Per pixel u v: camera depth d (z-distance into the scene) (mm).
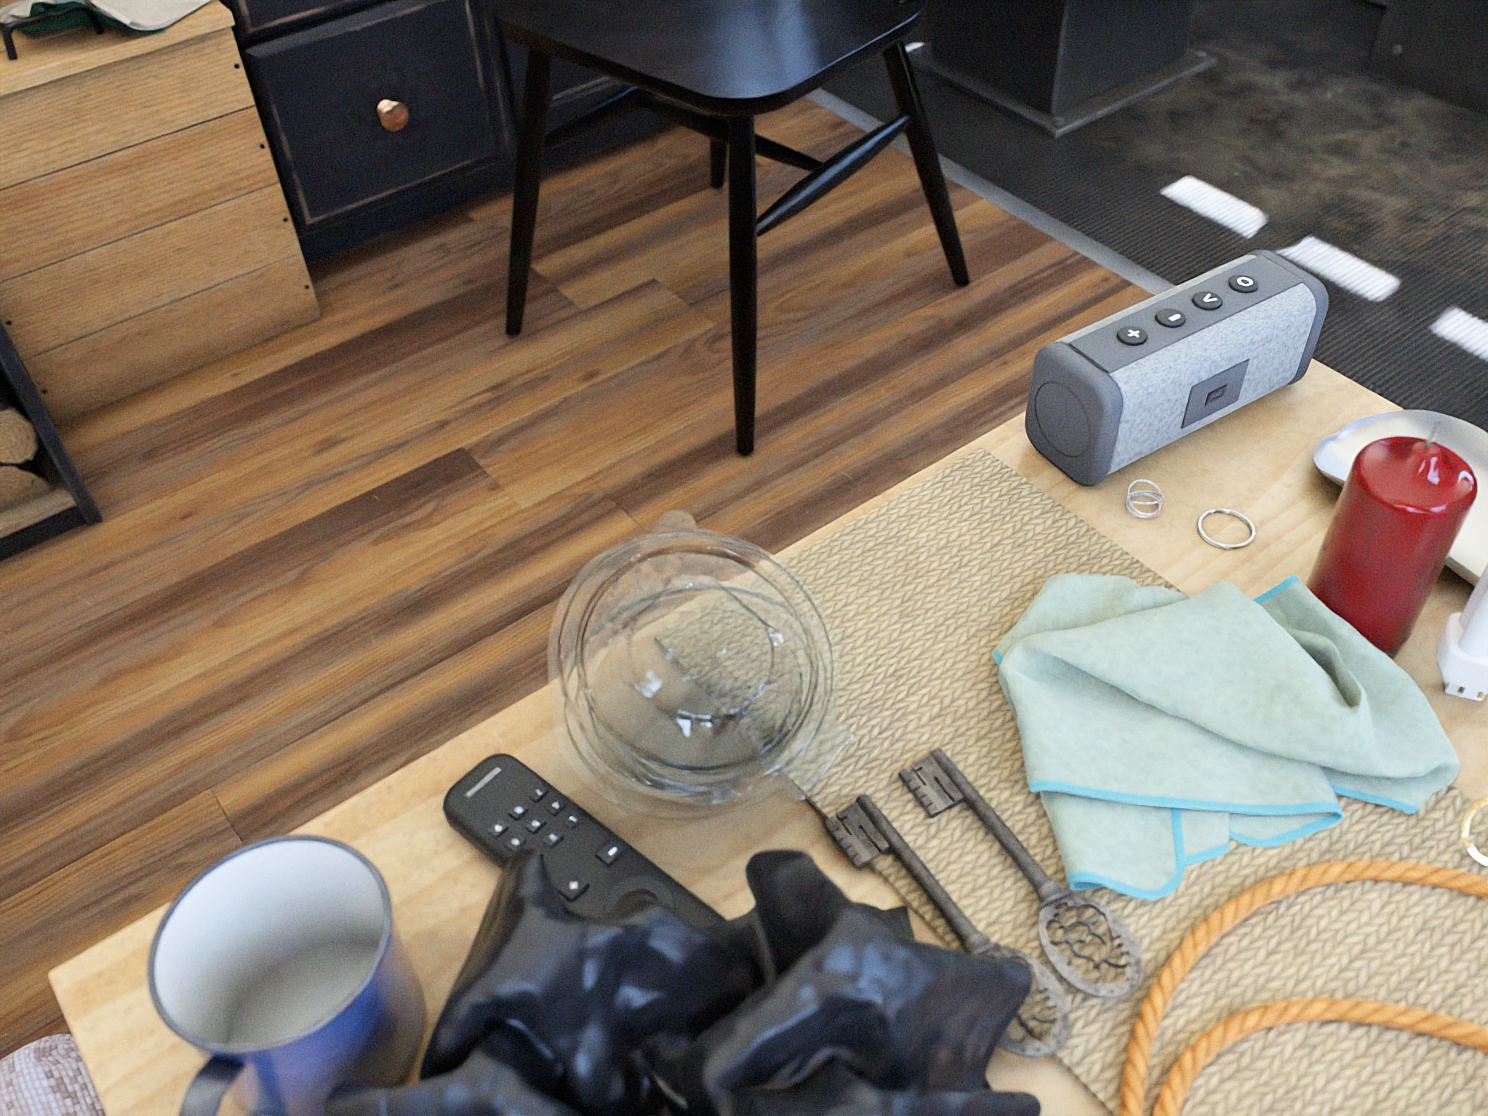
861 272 1957
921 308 1890
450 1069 471
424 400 1780
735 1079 457
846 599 688
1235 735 599
